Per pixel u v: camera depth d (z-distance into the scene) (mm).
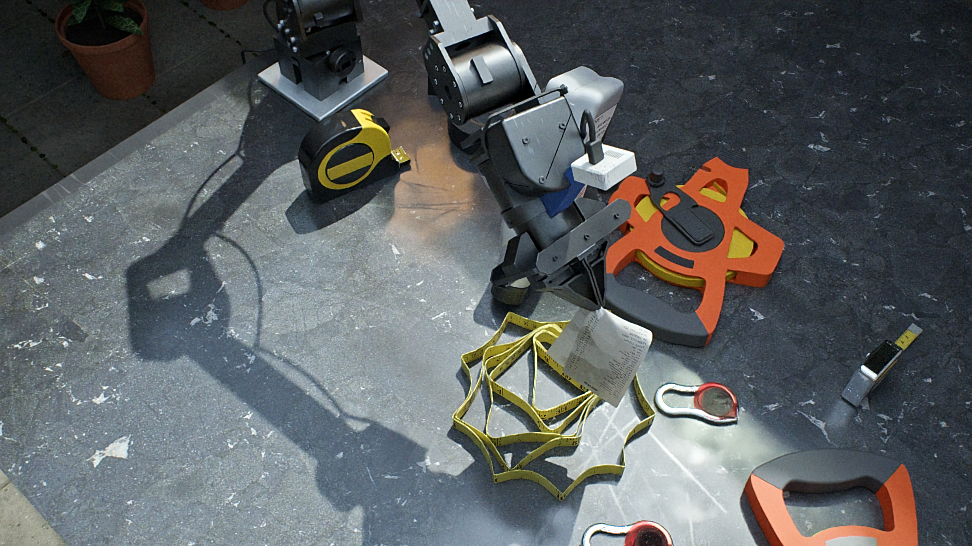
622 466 975
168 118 1301
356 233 1180
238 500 971
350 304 1116
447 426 1022
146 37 2405
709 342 1089
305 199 1212
